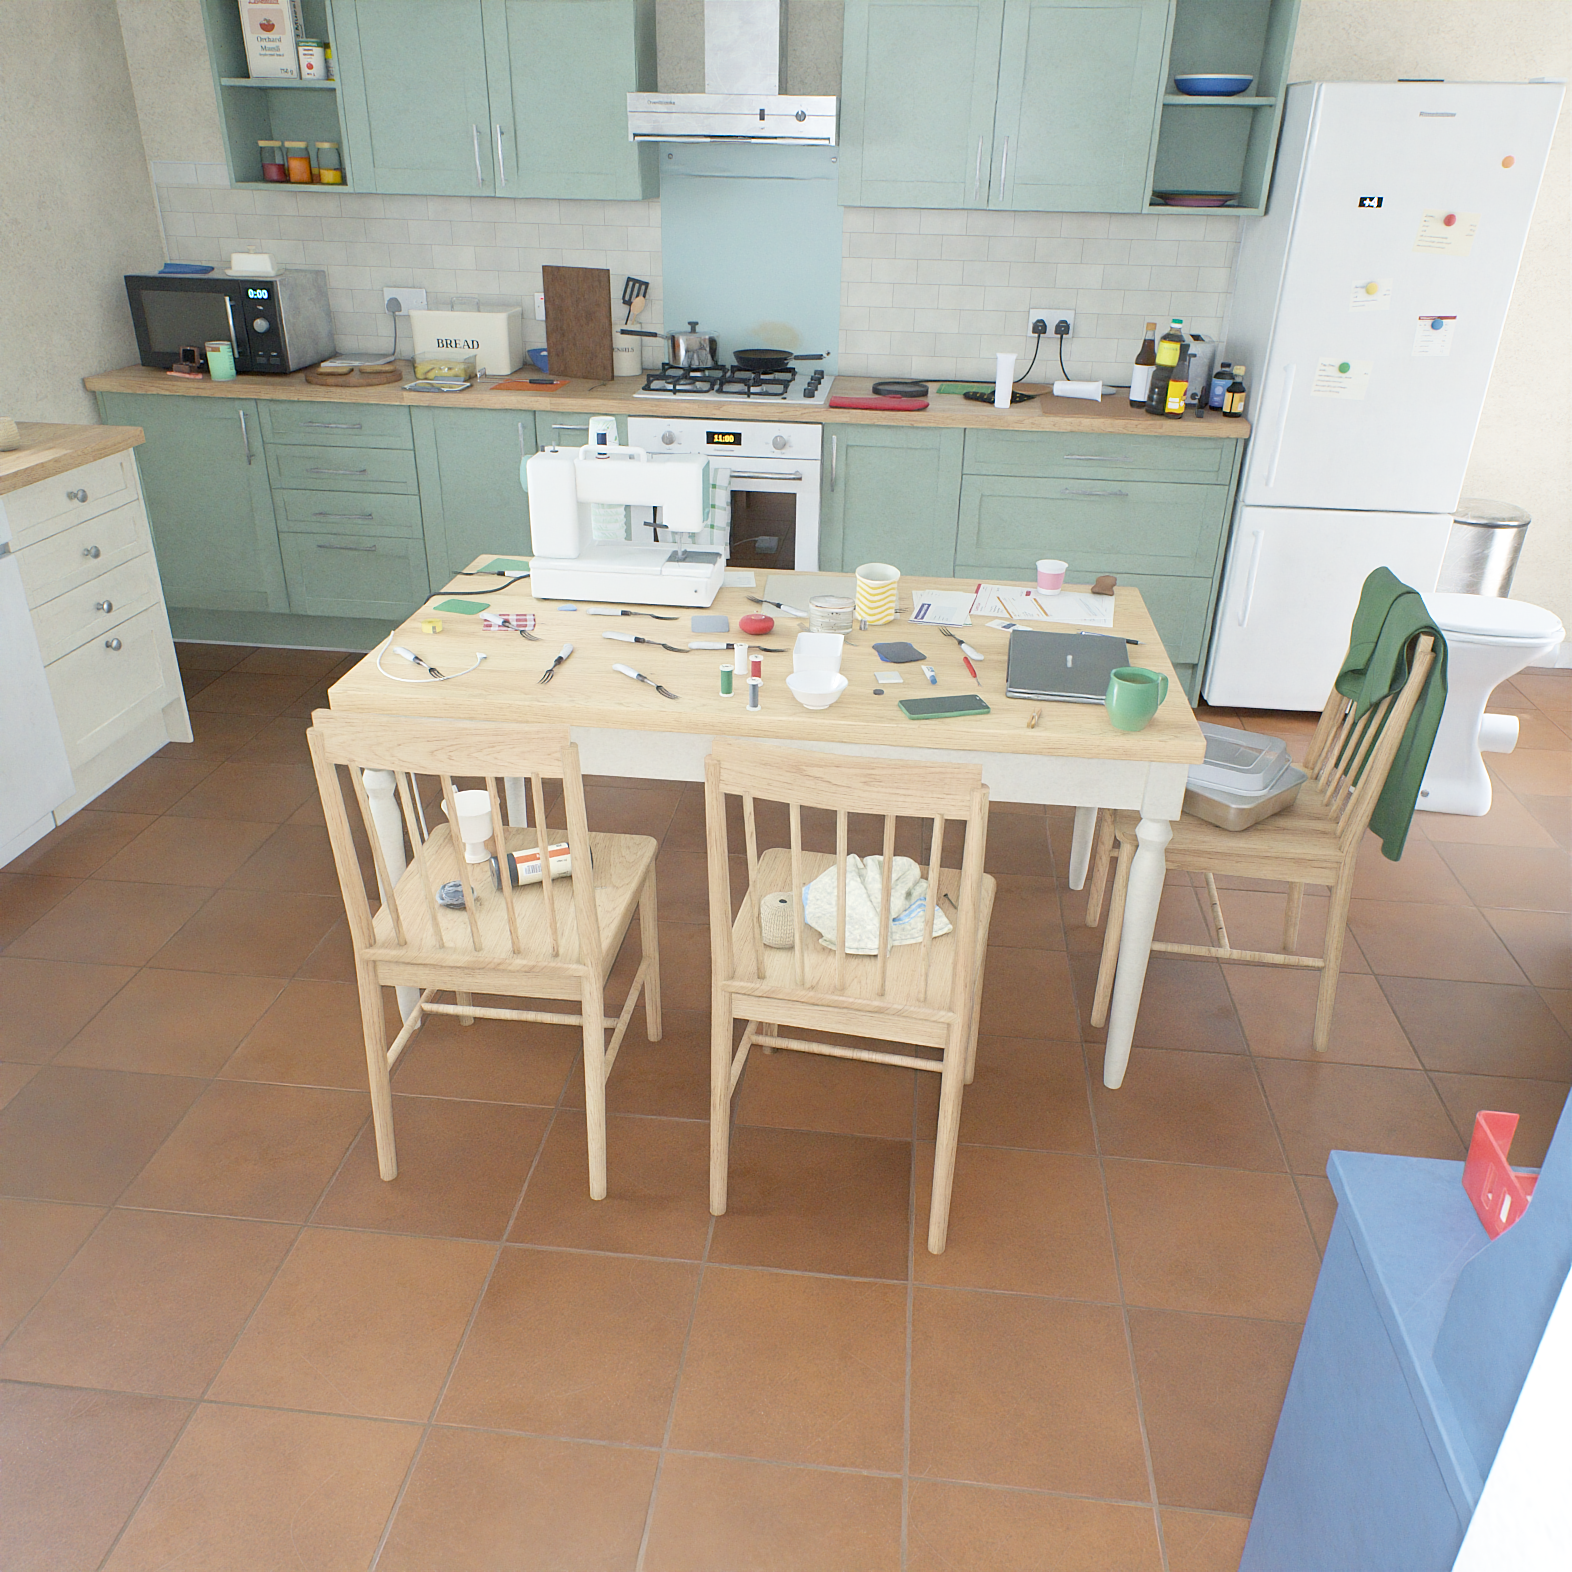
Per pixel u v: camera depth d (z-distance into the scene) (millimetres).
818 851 3301
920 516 4034
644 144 3953
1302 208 3472
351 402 4019
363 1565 1634
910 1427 1822
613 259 4328
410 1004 2577
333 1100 2415
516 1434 1802
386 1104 2178
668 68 4069
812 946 2089
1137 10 3596
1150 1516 1712
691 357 4207
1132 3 3584
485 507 4172
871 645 2503
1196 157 3994
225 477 4222
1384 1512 879
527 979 2063
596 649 2454
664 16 4007
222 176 4349
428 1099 2422
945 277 4243
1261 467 3777
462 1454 1773
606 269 4085
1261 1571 1132
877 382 4320
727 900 1922
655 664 2390
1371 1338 919
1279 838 2451
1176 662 4147
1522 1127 2413
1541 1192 701
